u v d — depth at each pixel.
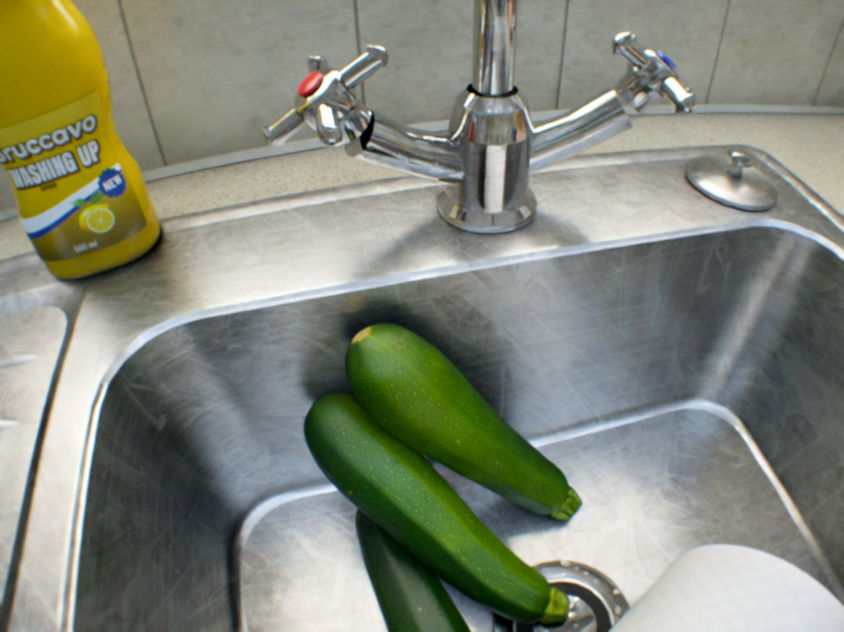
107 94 0.230
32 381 0.232
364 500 0.280
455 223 0.297
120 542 0.202
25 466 0.197
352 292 0.269
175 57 0.306
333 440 0.279
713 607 0.198
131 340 0.243
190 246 0.295
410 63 0.352
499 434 0.297
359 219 0.307
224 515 0.329
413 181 0.332
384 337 0.261
